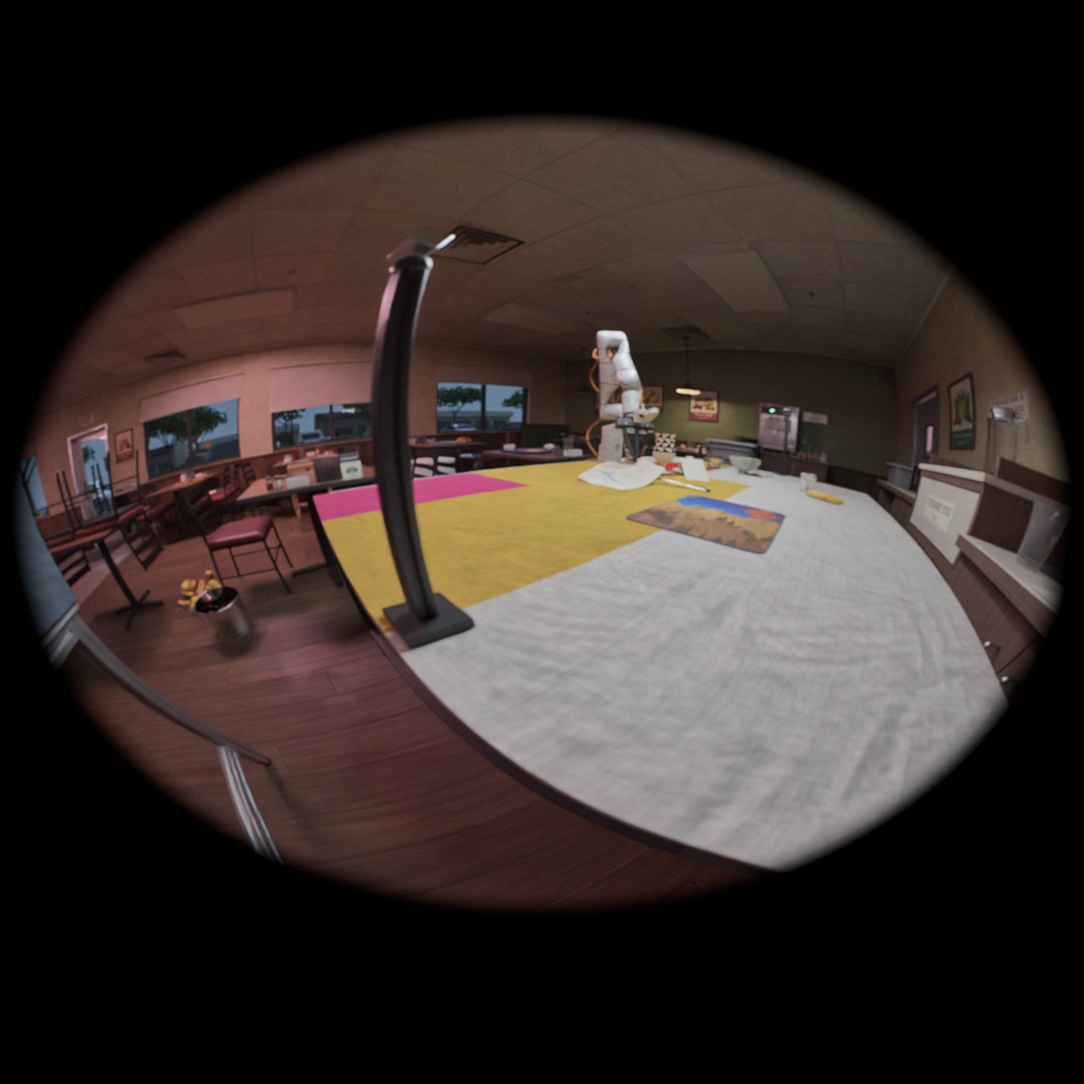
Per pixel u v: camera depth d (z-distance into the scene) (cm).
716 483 95.1
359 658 92.2
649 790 7.1
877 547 36.4
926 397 87.3
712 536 44.5
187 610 82.1
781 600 25.4
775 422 281.8
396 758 46.8
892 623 15.6
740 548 39.5
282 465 230.2
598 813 22.8
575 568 35.0
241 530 111.5
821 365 233.7
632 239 94.6
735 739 9.9
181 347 94.5
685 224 61.0
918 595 18.1
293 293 111.4
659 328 298.0
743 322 215.2
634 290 190.5
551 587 30.7
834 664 13.8
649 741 11.3
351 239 64.2
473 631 23.0
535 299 231.3
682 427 437.6
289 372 264.8
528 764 9.9
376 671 86.8
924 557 28.1
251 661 70.1
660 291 183.4
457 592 29.1
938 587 17.4
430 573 32.7
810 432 290.9
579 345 427.1
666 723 12.7
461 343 404.0
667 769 8.6
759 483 101.8
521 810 31.3
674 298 194.4
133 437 115.0
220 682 49.5
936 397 70.1
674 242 88.2
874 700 7.6
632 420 92.2
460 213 61.4
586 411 566.0
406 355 14.8
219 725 27.9
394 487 17.9
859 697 8.8
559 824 25.2
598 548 40.8
